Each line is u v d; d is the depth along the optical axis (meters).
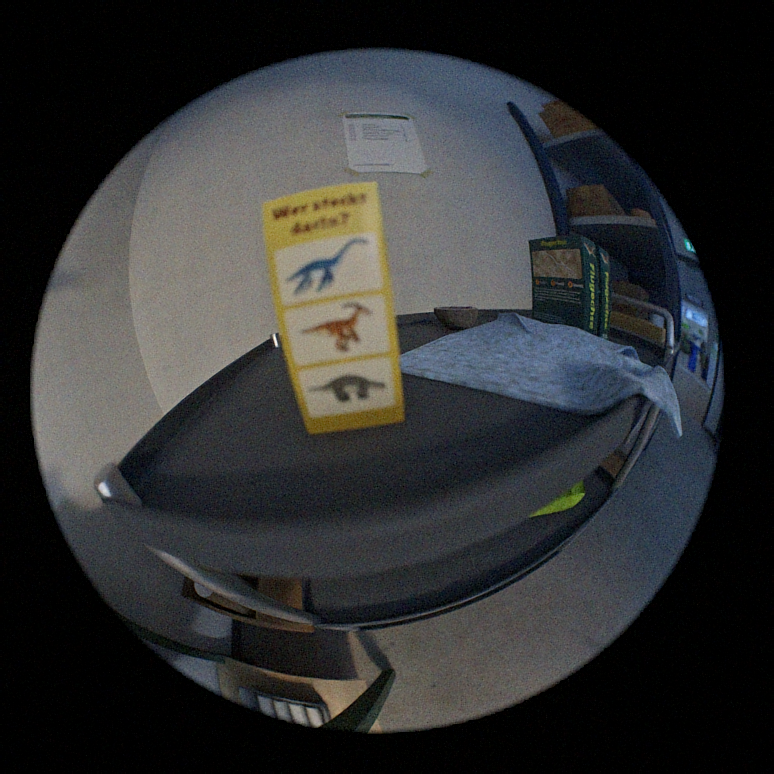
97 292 0.157
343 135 0.273
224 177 0.263
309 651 0.321
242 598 0.101
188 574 0.068
